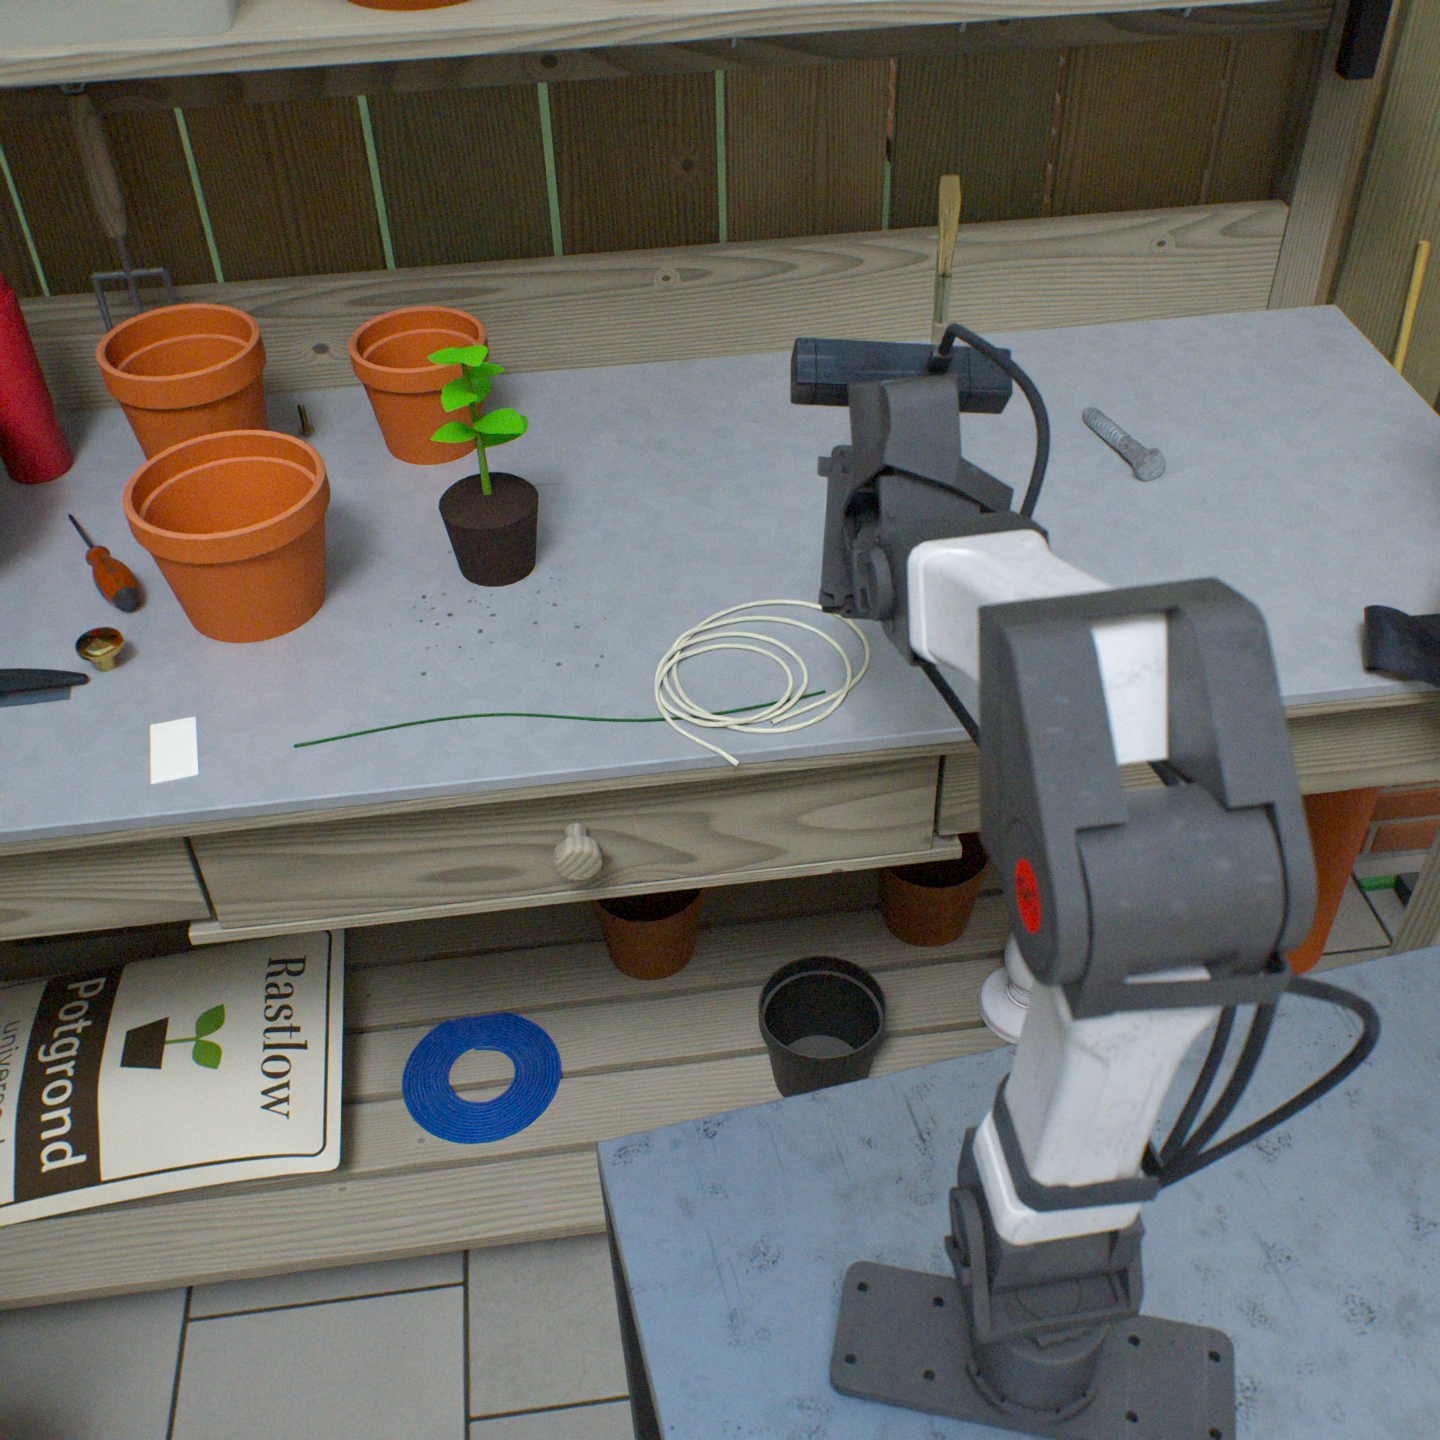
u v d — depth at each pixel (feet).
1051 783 1.692
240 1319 5.472
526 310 4.527
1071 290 4.715
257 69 3.424
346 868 3.586
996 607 1.813
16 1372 5.347
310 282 4.403
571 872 3.531
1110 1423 2.513
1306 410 4.383
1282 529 3.950
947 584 2.215
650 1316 2.703
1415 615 3.651
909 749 3.435
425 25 3.434
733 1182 2.897
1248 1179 2.876
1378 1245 2.771
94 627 3.758
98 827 3.270
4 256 4.442
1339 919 6.734
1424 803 6.808
